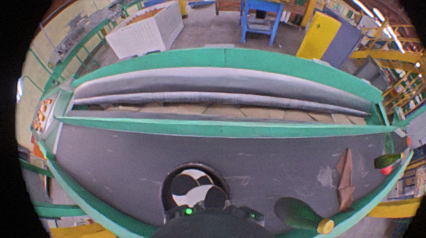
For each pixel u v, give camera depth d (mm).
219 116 476
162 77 476
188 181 255
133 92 489
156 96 505
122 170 298
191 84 495
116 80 459
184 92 509
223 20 2439
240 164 323
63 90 486
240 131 315
